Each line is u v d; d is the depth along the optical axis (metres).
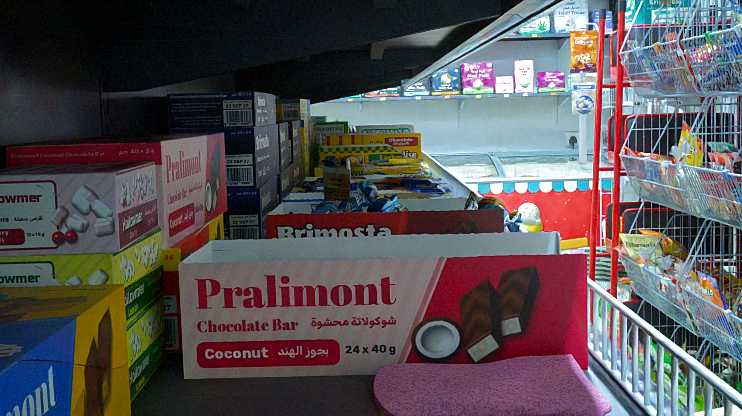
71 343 0.448
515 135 6.092
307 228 0.931
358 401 0.565
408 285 0.614
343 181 1.092
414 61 1.978
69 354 0.445
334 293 0.616
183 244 0.705
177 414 0.551
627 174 3.824
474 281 0.613
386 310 0.616
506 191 5.386
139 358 0.599
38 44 0.804
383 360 0.620
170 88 1.335
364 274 0.614
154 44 0.986
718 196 2.943
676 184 3.212
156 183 0.672
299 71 1.980
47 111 0.822
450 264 0.612
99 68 0.983
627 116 4.138
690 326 3.212
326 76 1.981
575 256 0.610
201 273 0.617
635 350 0.552
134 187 0.599
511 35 5.733
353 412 0.545
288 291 0.617
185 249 0.708
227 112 1.202
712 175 2.942
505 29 1.126
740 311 2.995
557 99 6.064
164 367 0.654
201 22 0.984
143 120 1.170
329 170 1.122
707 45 3.155
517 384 0.540
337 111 6.077
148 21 0.984
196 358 0.623
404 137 2.392
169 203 0.688
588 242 5.415
